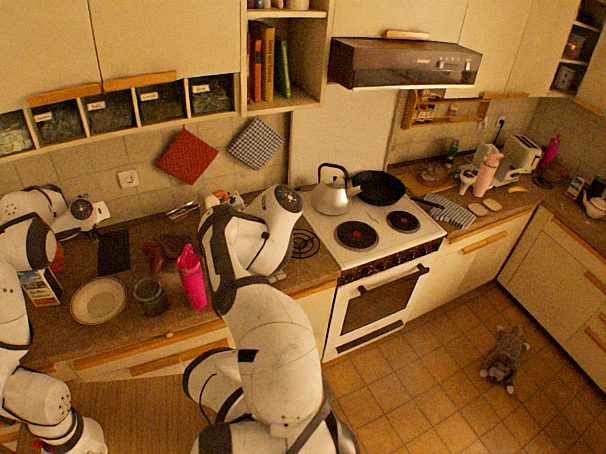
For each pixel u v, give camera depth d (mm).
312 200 1676
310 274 1367
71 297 1107
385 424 1735
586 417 1744
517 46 1434
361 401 1833
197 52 892
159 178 1425
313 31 1095
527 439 1661
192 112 1062
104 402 896
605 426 1687
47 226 637
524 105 2307
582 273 1835
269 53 1048
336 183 1608
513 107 2259
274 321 441
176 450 830
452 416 1779
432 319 2304
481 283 2418
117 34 759
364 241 1523
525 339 2204
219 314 496
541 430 1699
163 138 1324
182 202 1556
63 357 983
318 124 1593
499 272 2701
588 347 1857
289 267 1385
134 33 779
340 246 1507
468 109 2053
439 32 1205
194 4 804
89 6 683
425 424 1741
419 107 1828
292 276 1350
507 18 1298
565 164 2302
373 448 1630
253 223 644
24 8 606
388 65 1045
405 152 2038
